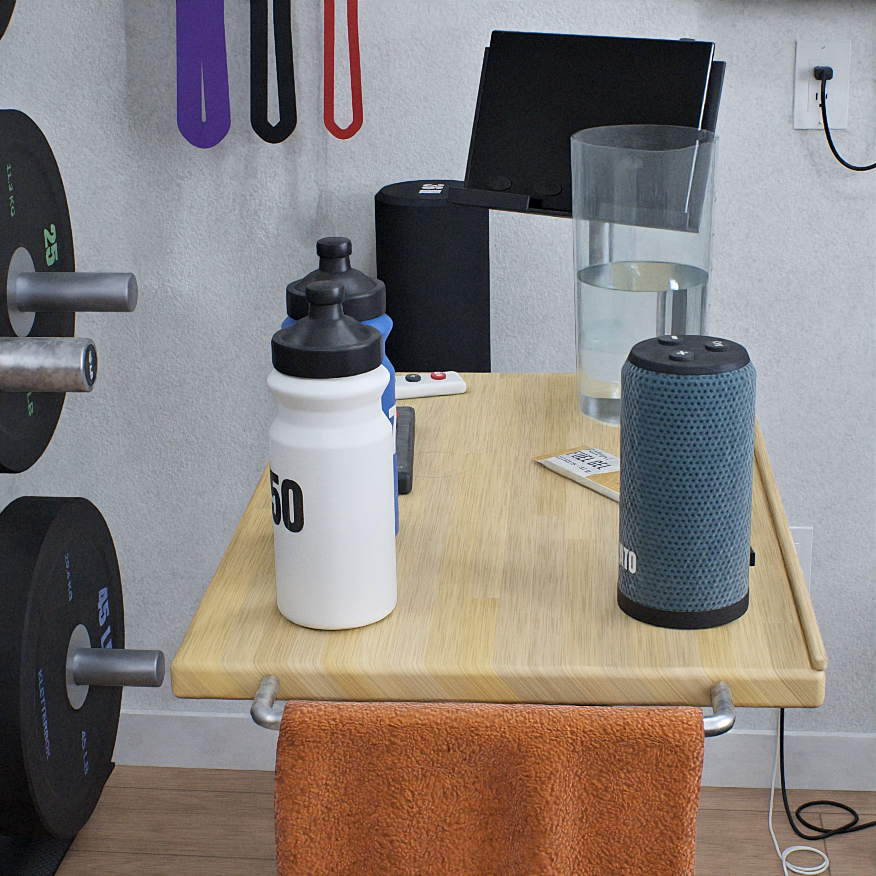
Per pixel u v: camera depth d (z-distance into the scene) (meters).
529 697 1.064
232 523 2.665
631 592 1.117
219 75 2.364
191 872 2.506
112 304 2.252
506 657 1.073
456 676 1.063
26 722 2.233
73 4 2.450
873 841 2.547
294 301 1.184
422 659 1.072
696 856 2.521
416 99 2.442
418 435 1.462
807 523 2.572
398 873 1.035
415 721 1.012
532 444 1.436
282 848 1.040
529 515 1.290
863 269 2.451
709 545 1.088
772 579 1.174
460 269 2.349
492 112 1.857
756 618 1.118
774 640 1.088
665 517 1.085
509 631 1.107
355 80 2.362
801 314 2.479
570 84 1.809
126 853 2.555
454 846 1.032
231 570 1.205
